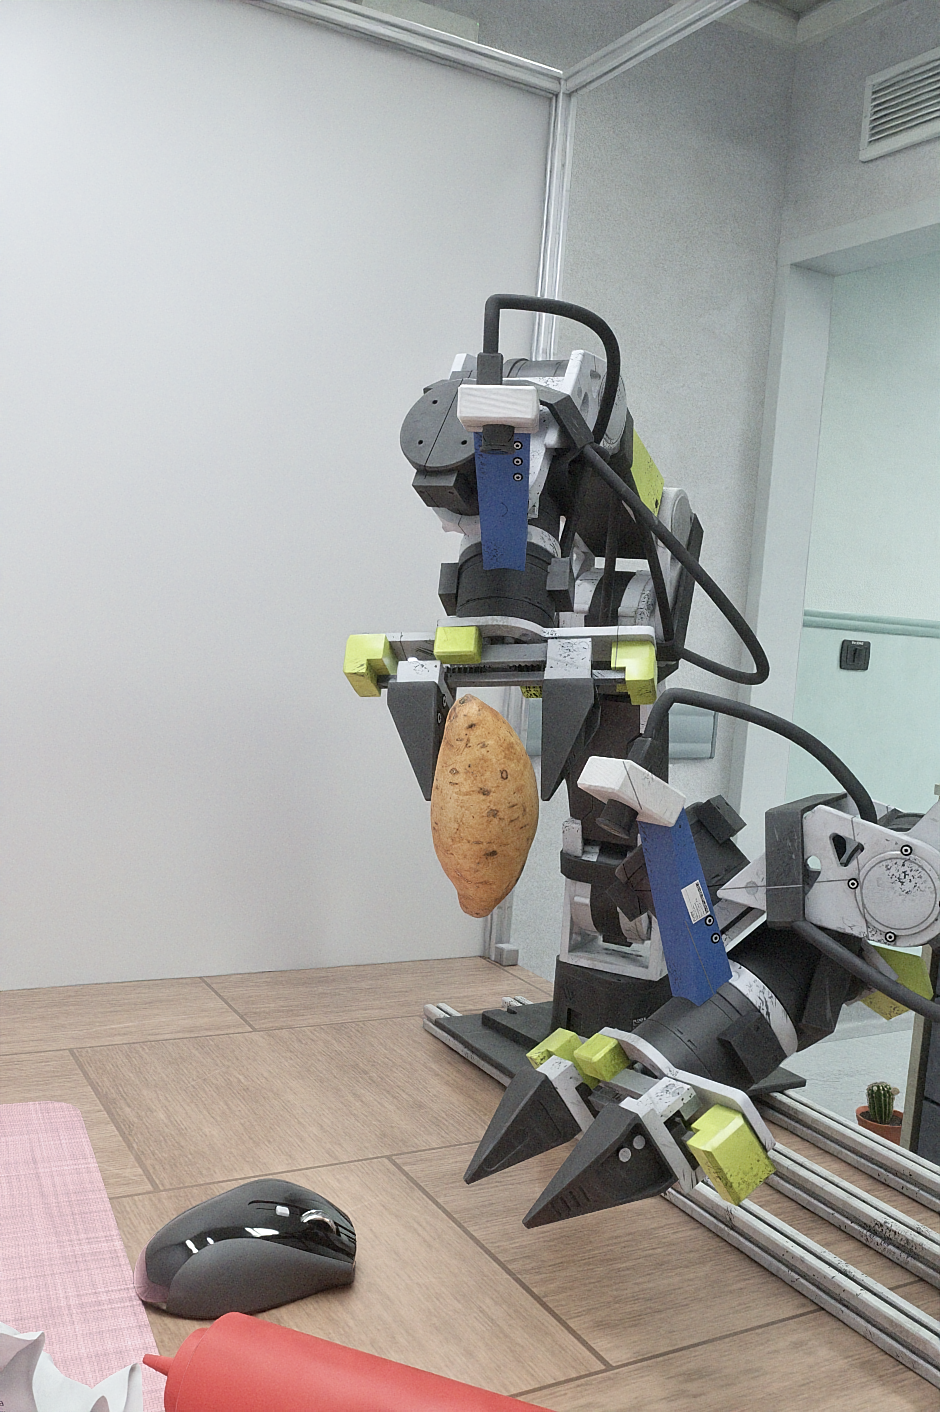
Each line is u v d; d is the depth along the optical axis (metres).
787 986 0.580
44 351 1.026
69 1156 0.760
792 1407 0.566
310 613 1.164
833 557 3.485
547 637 0.662
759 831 3.385
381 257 1.161
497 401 0.573
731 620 0.668
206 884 1.143
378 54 1.138
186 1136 0.806
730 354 3.229
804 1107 0.883
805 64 3.203
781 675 3.364
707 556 3.261
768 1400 0.570
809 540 3.362
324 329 1.141
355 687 0.682
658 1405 0.560
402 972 1.214
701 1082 0.531
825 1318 0.644
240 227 1.094
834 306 3.390
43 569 1.045
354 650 0.672
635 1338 0.613
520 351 1.243
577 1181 0.510
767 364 3.294
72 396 1.041
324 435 1.152
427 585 1.220
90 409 1.049
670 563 0.864
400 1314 0.619
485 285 1.216
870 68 3.012
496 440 0.585
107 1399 0.495
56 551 1.048
